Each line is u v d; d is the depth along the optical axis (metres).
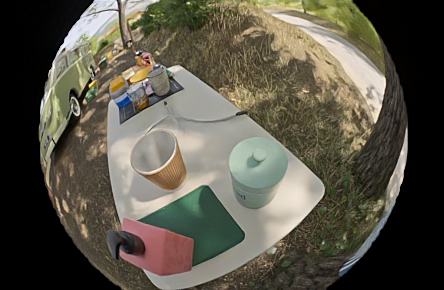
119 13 4.188
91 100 2.552
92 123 1.866
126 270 0.546
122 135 0.484
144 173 0.241
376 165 0.589
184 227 0.272
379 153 0.566
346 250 0.448
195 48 2.193
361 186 0.723
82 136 1.697
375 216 0.493
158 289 0.478
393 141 0.404
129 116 0.546
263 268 0.623
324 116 1.136
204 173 0.357
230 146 0.400
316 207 0.797
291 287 0.273
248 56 1.586
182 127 0.467
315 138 1.069
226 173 0.351
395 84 0.259
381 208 0.508
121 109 0.596
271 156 0.237
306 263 0.423
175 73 0.741
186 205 0.305
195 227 0.271
